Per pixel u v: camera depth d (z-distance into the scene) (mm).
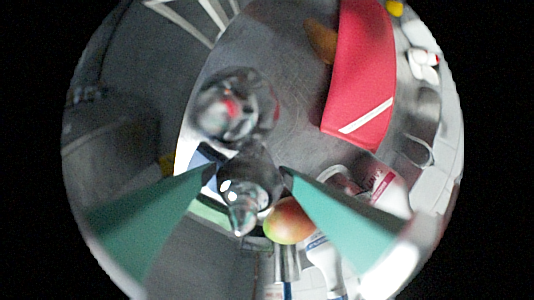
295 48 126
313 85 144
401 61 83
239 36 122
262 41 125
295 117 163
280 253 227
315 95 149
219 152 188
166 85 946
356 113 120
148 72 857
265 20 109
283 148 180
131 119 586
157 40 684
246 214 56
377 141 131
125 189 603
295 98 153
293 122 165
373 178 131
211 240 875
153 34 618
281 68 139
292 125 167
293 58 132
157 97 994
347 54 97
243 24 113
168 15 158
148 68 835
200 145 186
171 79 924
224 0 553
